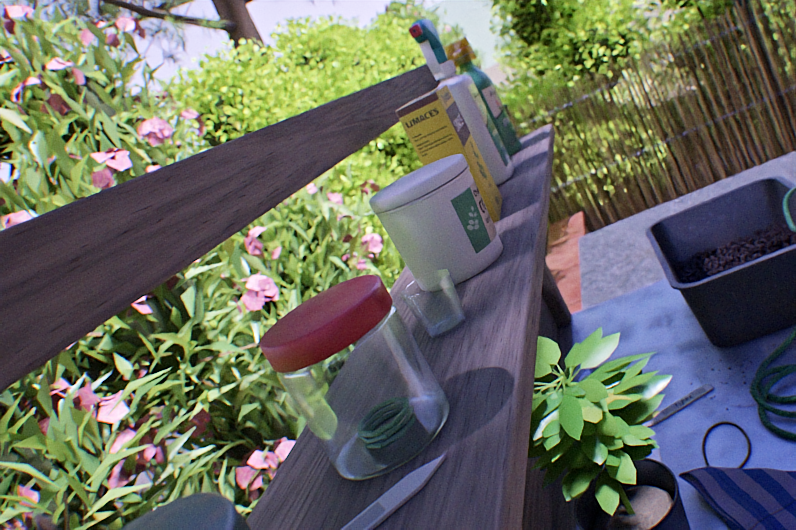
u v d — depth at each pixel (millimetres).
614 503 555
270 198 497
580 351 630
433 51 889
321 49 2893
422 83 1067
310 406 1482
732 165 2987
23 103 1342
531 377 396
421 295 600
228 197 447
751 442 771
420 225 563
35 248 295
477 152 781
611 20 3216
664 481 668
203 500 212
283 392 1344
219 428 1478
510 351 409
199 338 1230
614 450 576
